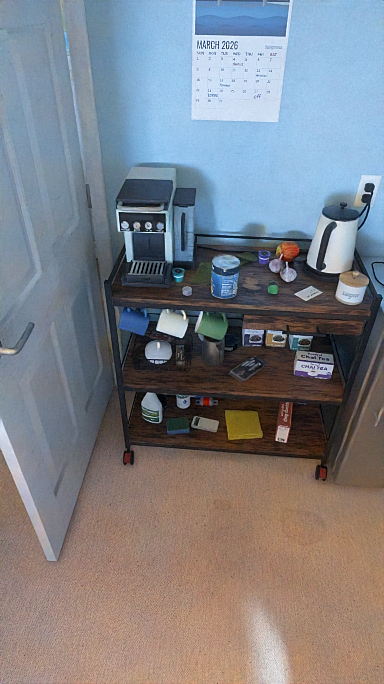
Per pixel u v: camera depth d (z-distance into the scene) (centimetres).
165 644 137.6
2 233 103.9
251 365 170.5
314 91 137.9
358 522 170.5
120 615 144.0
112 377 233.9
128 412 214.3
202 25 129.5
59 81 131.6
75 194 152.4
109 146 153.7
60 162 137.3
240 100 140.6
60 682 129.7
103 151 154.9
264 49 131.8
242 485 182.9
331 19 126.3
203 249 166.3
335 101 139.1
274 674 131.9
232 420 190.9
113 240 176.4
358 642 138.7
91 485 182.1
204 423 189.6
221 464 191.0
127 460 184.2
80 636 139.1
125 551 160.6
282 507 175.2
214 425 188.9
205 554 160.1
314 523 170.0
